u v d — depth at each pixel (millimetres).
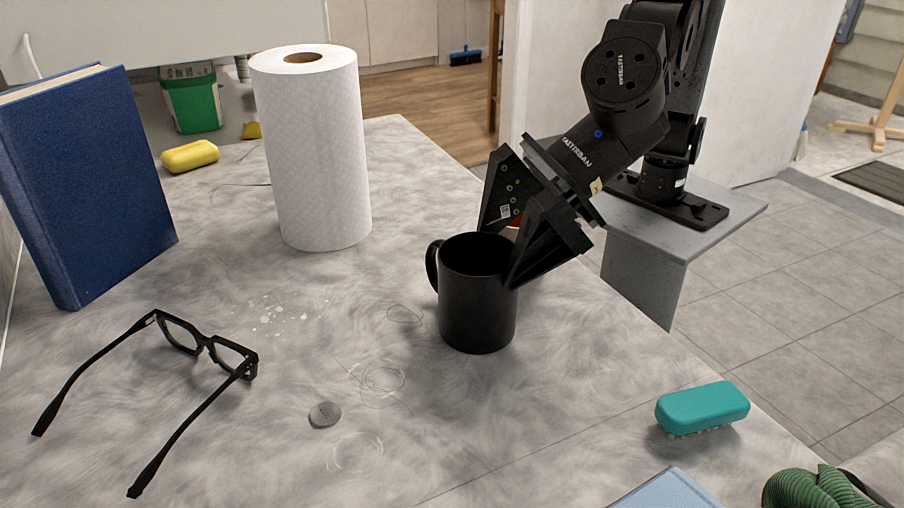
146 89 1474
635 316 648
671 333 1960
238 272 728
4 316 654
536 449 505
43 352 614
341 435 520
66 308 666
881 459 492
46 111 587
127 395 563
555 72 2908
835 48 3756
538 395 556
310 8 1034
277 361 598
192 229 814
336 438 518
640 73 444
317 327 640
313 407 543
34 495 475
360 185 747
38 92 578
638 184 881
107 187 669
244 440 517
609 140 517
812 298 2103
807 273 2228
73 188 631
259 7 997
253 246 776
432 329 635
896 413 1670
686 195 862
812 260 2298
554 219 500
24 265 747
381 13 4112
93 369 592
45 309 673
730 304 2082
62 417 541
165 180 940
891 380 1773
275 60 676
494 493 471
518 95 2863
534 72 2853
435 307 666
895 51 3463
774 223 2530
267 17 1010
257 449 509
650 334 624
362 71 4316
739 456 496
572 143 527
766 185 2819
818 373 1801
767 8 2294
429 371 583
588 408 542
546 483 478
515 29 2701
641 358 594
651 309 927
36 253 625
